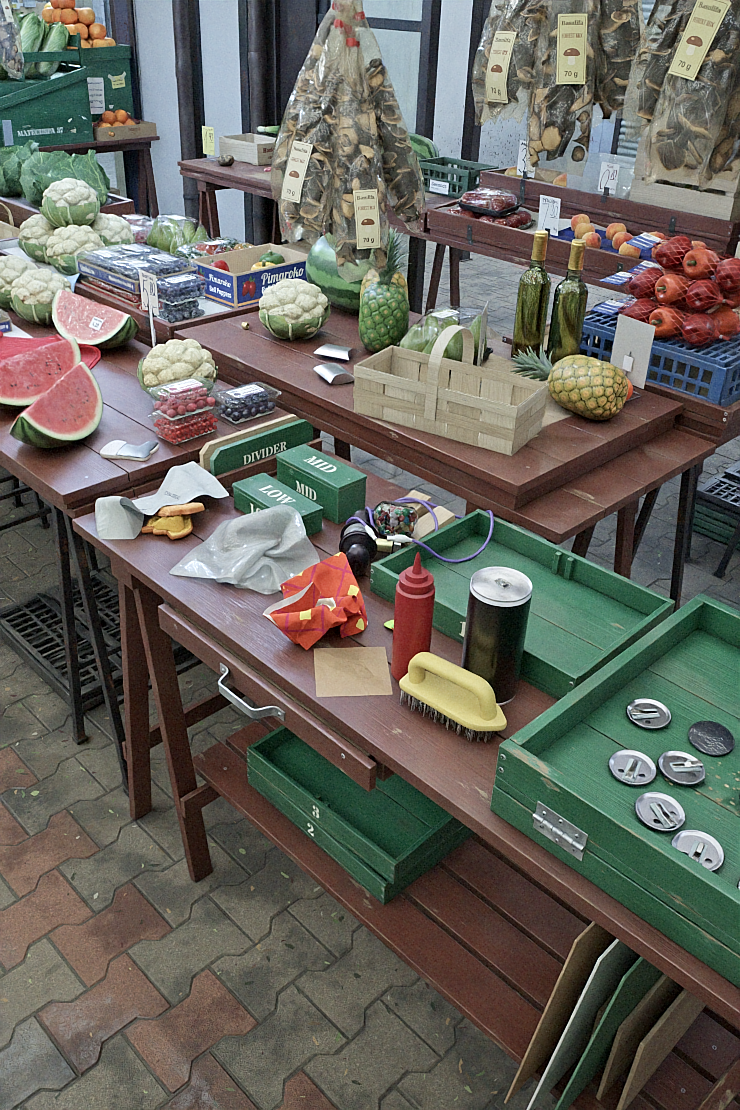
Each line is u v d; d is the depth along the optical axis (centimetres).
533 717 129.9
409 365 198.9
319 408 202.5
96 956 183.8
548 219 321.5
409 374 199.9
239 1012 175.1
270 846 209.1
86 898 195.4
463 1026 174.2
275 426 191.2
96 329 229.9
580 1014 119.7
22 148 347.1
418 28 411.1
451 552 164.7
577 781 111.5
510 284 603.7
